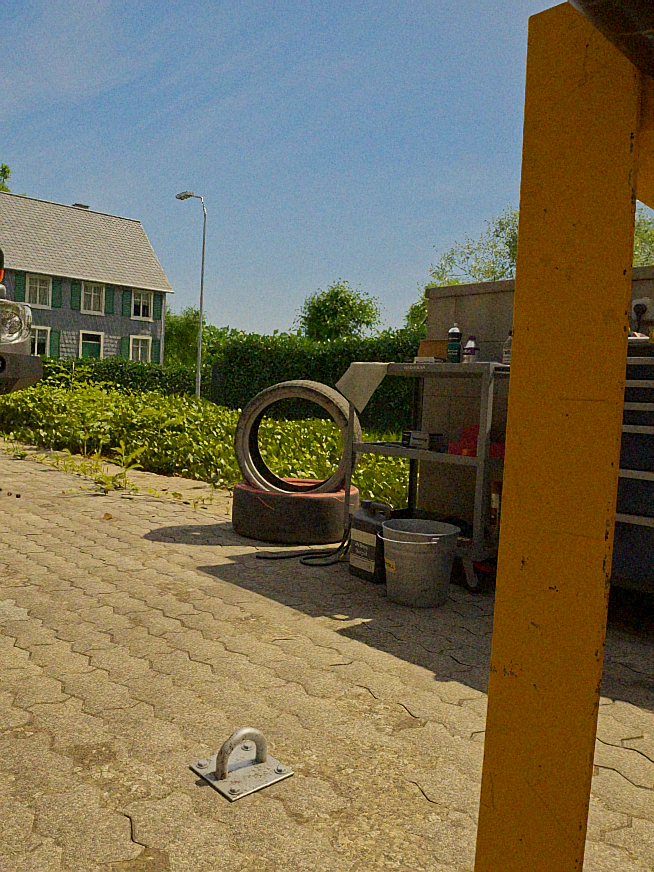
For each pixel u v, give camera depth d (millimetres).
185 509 3902
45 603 2092
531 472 169
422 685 1627
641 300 2416
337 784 1188
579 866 159
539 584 167
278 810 1100
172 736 1324
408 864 982
